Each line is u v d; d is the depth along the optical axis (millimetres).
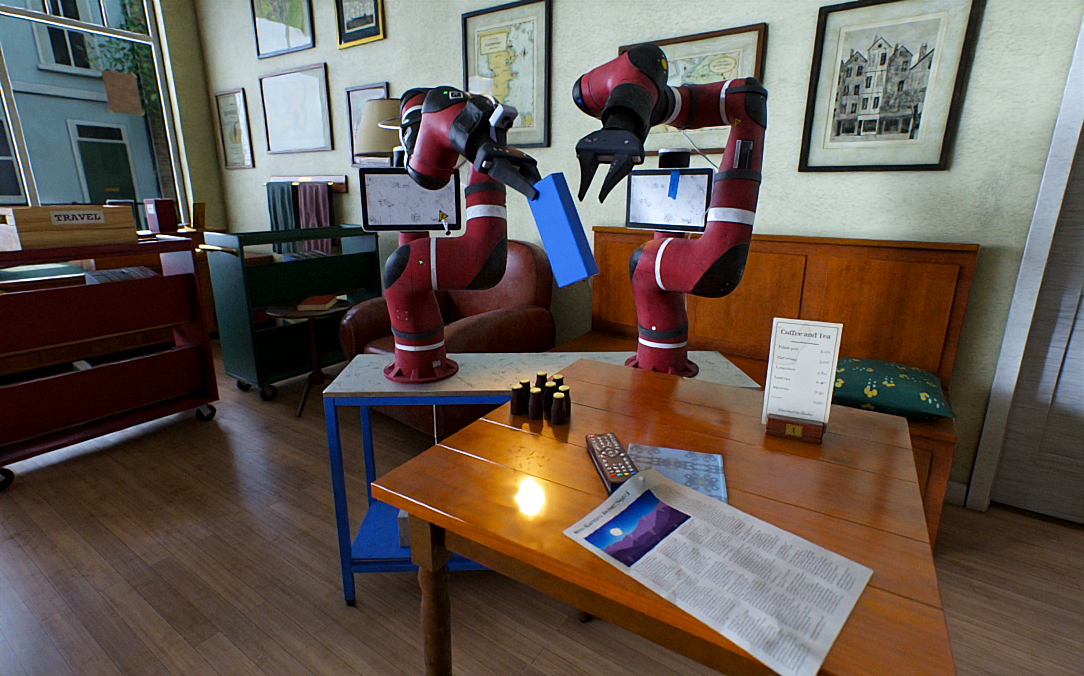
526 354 1649
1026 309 1775
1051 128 1670
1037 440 1903
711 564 614
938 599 566
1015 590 1582
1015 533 1840
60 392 2209
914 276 1902
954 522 1895
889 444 904
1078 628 1451
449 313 2935
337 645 1378
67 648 1381
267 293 2891
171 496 2041
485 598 1535
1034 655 1367
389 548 1523
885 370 1777
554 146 2675
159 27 4156
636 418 1006
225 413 2786
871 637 517
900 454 871
